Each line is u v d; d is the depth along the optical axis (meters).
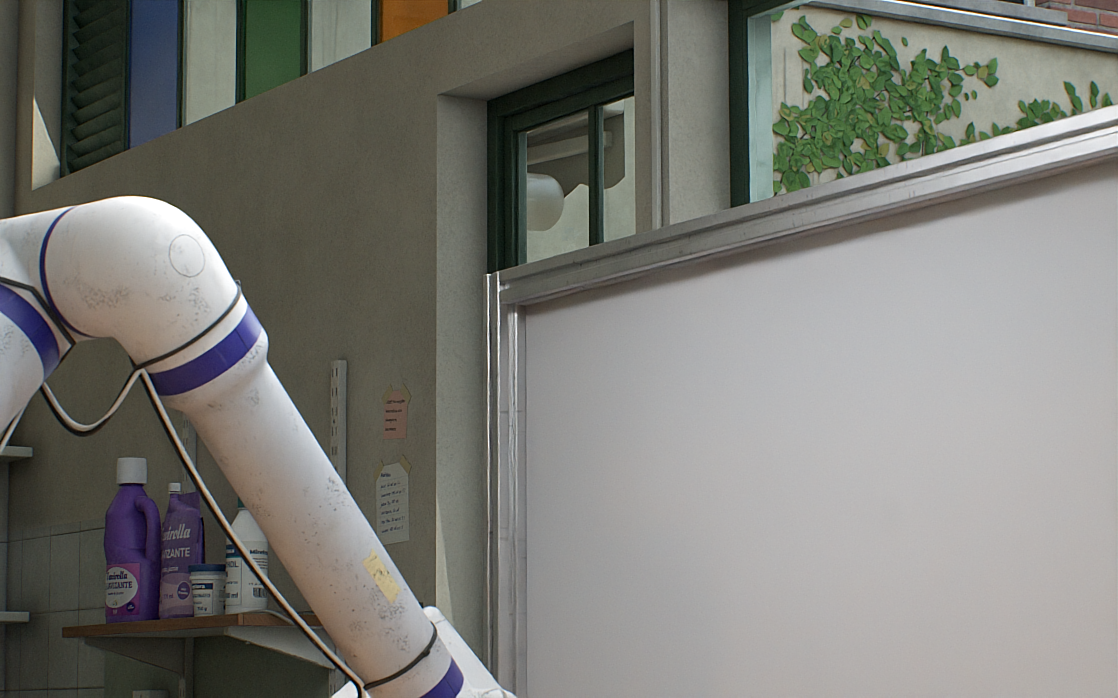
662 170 3.950
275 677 4.852
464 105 4.534
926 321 2.871
